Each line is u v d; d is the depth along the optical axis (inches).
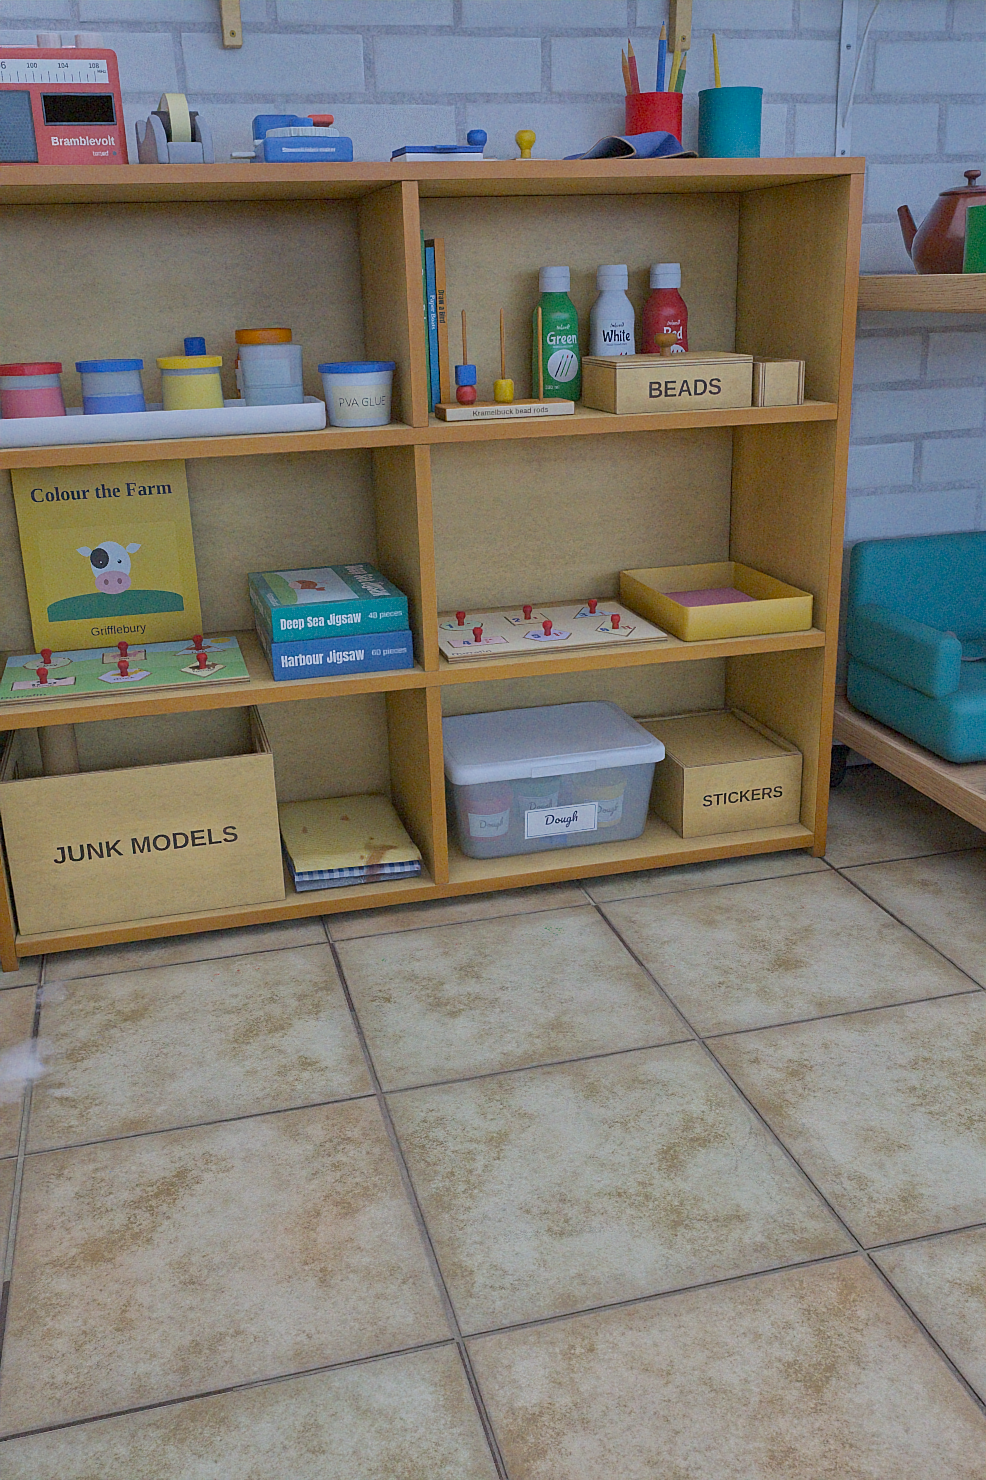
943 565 75.47
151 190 56.04
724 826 70.31
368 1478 34.74
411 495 60.25
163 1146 48.46
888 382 75.93
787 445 68.15
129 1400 37.43
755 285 69.60
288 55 62.92
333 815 70.77
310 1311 40.46
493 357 69.53
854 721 73.26
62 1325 40.22
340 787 74.90
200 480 67.75
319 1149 48.01
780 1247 42.48
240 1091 51.63
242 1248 43.20
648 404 61.34
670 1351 38.52
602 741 68.89
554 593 74.49
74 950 63.11
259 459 68.16
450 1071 52.51
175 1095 51.51
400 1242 43.24
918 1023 54.79
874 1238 42.76
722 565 74.69
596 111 67.23
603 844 69.56
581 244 68.86
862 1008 56.09
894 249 73.48
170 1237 43.80
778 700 72.44
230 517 68.71
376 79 64.21
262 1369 38.35
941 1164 46.17
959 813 64.17
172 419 56.49
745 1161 46.64
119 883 62.04
